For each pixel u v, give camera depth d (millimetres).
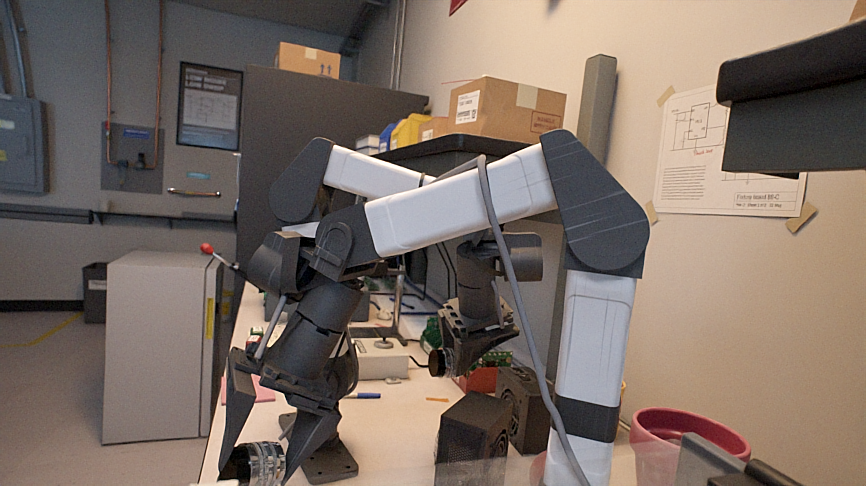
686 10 862
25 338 3494
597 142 1025
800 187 658
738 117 367
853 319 597
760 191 713
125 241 4261
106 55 4027
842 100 304
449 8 2080
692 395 809
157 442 2302
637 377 930
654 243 907
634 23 989
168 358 2268
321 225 480
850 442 599
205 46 4262
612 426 413
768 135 344
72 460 2124
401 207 458
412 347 1255
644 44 959
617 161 1016
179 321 2263
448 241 1934
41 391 2724
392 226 459
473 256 656
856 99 298
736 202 750
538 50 1349
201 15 4217
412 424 835
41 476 2030
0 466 2108
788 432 659
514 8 1501
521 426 771
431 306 1750
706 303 793
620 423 914
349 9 3945
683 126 856
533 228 1319
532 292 1306
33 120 3849
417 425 833
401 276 1290
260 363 478
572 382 421
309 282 521
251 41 4384
